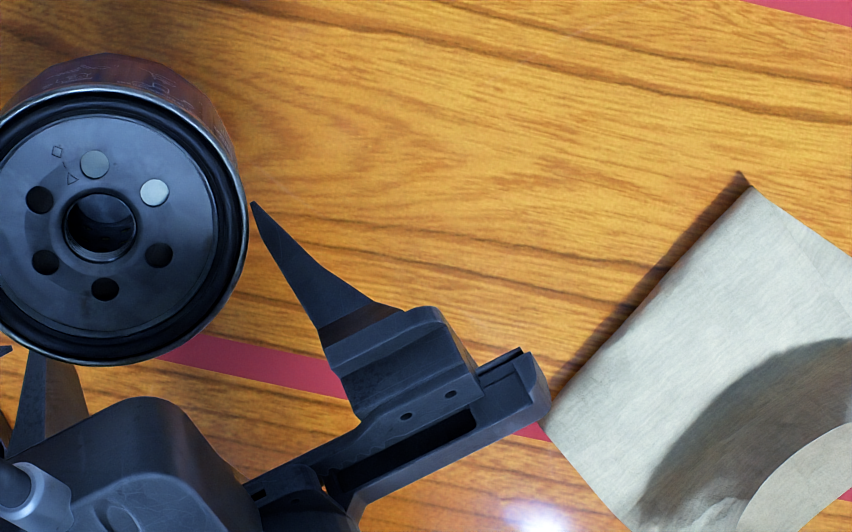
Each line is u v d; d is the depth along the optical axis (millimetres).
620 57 668
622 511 656
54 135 354
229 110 667
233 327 663
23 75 667
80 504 243
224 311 663
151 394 662
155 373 662
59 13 668
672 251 665
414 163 666
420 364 326
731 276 644
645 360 643
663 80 668
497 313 664
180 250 369
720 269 644
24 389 376
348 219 665
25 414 370
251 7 669
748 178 666
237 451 661
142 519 248
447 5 669
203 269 373
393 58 668
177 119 355
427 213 665
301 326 663
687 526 625
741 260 645
